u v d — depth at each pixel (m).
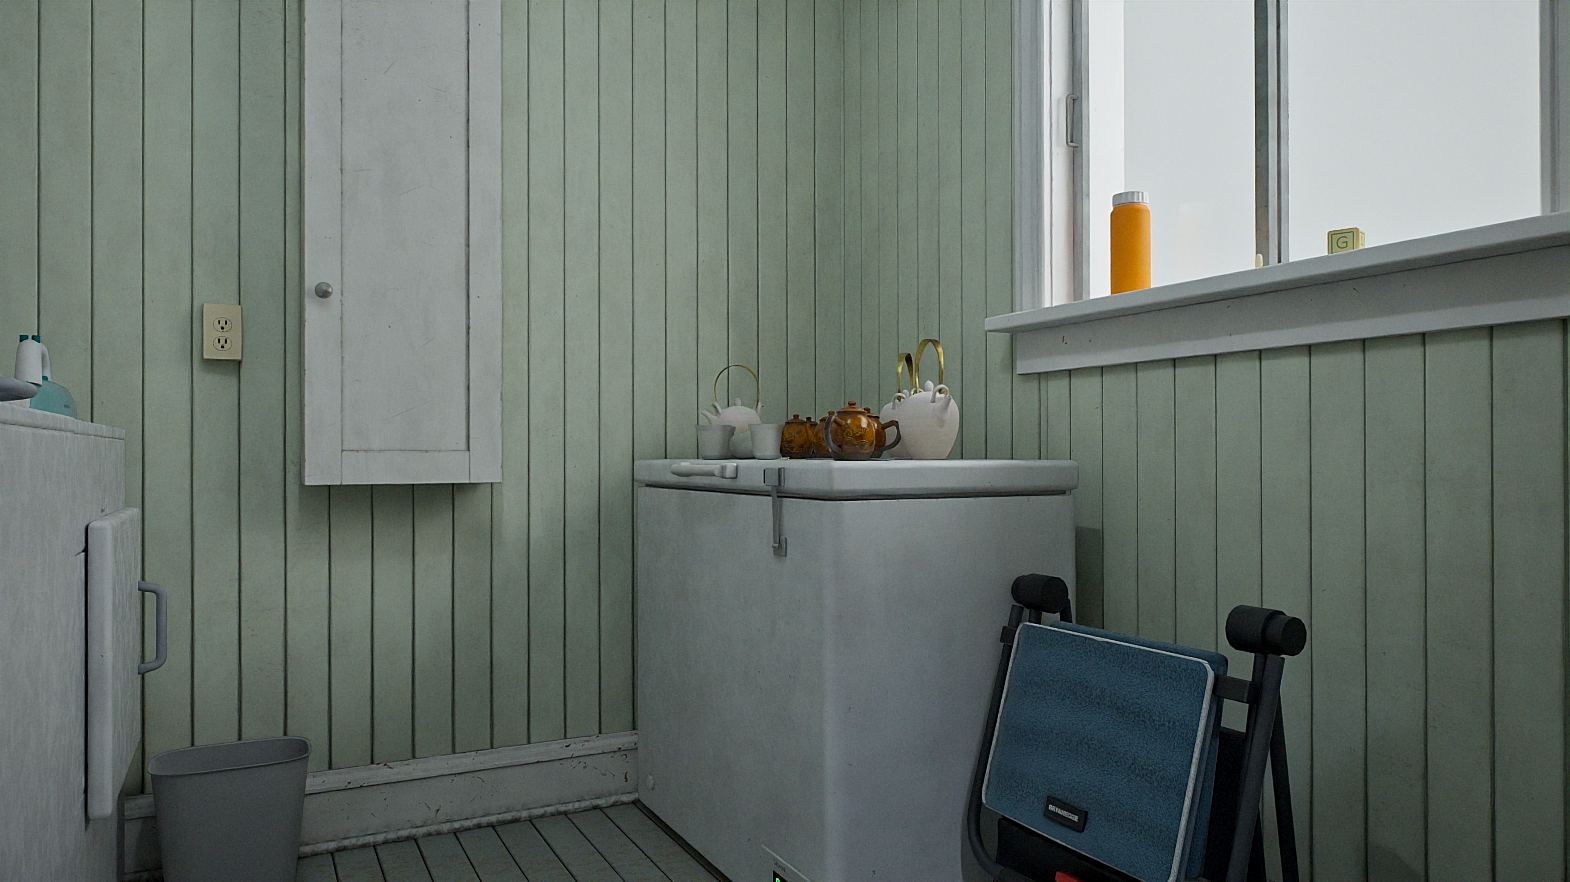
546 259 2.492
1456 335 1.411
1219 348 1.733
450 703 2.383
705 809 2.111
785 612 1.797
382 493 2.318
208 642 2.159
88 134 2.068
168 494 2.127
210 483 2.163
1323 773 1.585
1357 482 1.537
